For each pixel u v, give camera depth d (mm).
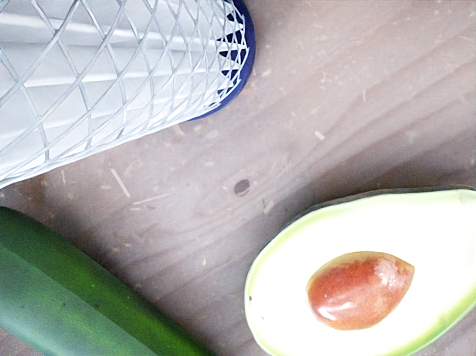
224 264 282
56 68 101
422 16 245
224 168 274
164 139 277
